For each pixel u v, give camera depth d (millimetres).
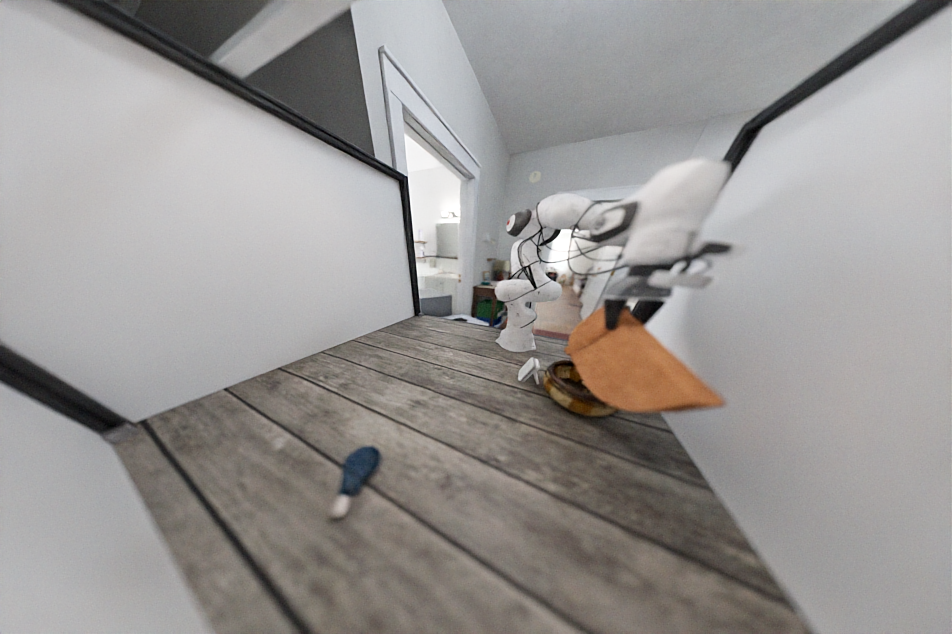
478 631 189
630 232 326
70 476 222
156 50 316
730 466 306
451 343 825
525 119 1593
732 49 1025
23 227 273
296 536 247
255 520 260
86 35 276
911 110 232
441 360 685
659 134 1637
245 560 226
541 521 271
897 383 191
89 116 290
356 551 237
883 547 175
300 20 285
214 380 484
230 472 315
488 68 1181
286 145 488
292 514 268
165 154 351
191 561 224
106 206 318
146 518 252
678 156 1650
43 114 266
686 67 1127
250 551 233
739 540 260
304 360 649
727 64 1101
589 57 1094
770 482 257
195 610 191
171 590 191
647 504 295
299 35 305
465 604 203
